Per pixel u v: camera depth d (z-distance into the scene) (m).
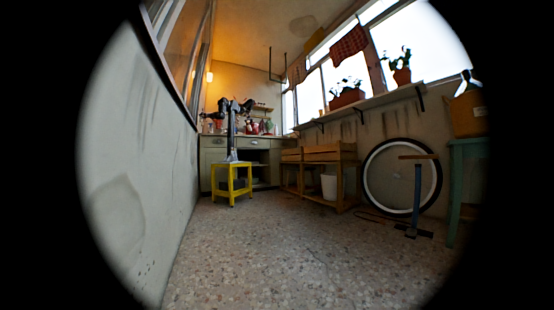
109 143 0.166
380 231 0.650
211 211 1.072
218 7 1.069
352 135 1.297
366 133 1.153
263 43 1.784
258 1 1.071
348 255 0.504
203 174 1.486
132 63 0.196
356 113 1.134
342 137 1.413
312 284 0.368
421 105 0.688
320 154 1.238
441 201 0.588
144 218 0.277
